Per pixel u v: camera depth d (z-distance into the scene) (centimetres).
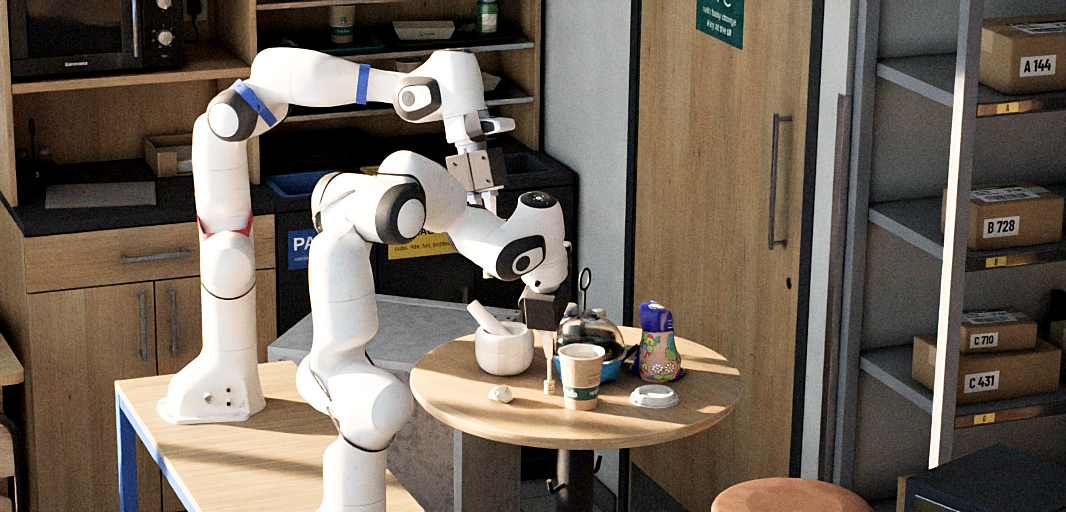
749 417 590.9
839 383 549.2
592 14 657.3
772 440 580.4
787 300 565.5
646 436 449.2
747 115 575.3
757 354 583.3
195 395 496.8
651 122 627.9
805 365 559.8
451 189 422.6
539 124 702.4
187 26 678.9
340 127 705.0
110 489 650.0
